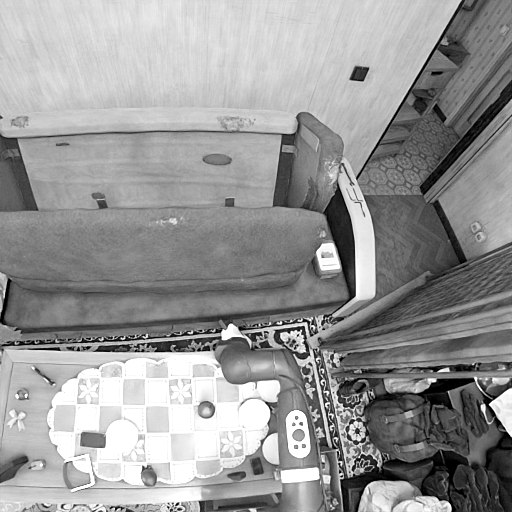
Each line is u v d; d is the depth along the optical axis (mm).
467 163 2075
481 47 2576
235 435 1086
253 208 1061
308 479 577
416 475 1282
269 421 1131
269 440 1078
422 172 2731
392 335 1089
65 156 1177
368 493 1181
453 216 2325
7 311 1288
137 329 1545
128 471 966
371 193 2481
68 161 1195
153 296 1447
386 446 1397
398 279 2117
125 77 1176
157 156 1252
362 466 1489
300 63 1249
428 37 1164
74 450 971
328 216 1837
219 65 1210
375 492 1146
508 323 667
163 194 1363
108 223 971
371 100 1478
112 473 954
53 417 1009
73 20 921
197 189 1373
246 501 1236
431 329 894
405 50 1221
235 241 1092
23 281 1195
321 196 1089
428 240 2334
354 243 1553
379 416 1426
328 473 1362
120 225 979
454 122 3156
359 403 1664
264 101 1419
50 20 900
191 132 1211
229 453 1051
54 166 1189
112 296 1414
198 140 1235
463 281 1360
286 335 1819
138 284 1265
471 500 1030
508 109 1643
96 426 1026
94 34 985
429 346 1066
